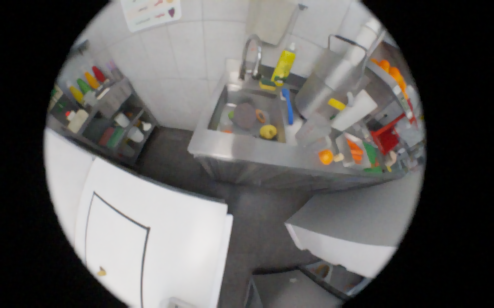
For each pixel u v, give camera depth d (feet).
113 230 0.816
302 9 0.718
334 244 1.209
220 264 0.927
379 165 1.229
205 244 1.038
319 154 1.180
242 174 1.866
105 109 1.659
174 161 3.850
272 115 1.914
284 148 1.182
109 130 2.379
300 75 1.789
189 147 1.067
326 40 1.014
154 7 0.719
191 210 1.233
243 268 2.291
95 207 0.866
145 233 0.955
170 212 1.173
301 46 1.282
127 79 2.036
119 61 1.551
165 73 2.118
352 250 0.794
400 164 1.531
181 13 0.955
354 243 0.792
